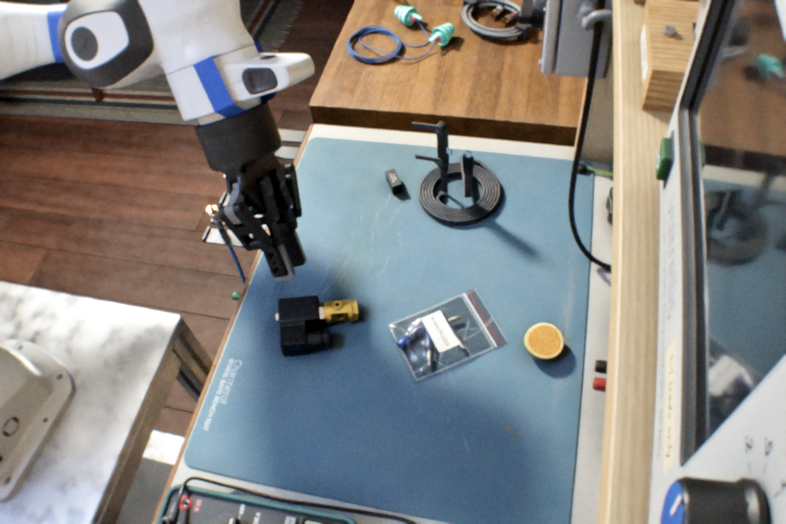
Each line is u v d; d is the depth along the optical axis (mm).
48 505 658
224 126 587
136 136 2065
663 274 268
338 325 712
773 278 153
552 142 890
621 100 367
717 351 190
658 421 232
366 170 845
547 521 566
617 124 367
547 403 633
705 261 220
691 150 264
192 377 850
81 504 656
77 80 2287
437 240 766
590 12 501
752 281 168
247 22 2374
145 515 1088
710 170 230
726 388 175
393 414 644
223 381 685
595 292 704
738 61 207
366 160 855
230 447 640
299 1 2423
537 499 579
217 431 651
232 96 570
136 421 714
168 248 1769
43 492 667
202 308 1640
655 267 298
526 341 659
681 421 201
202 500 575
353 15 1061
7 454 680
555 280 716
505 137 903
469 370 664
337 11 2360
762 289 159
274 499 603
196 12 547
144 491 1114
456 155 844
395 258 757
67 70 2335
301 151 881
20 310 819
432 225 780
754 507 120
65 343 781
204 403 672
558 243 745
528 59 949
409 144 867
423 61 969
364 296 731
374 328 705
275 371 686
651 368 269
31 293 833
